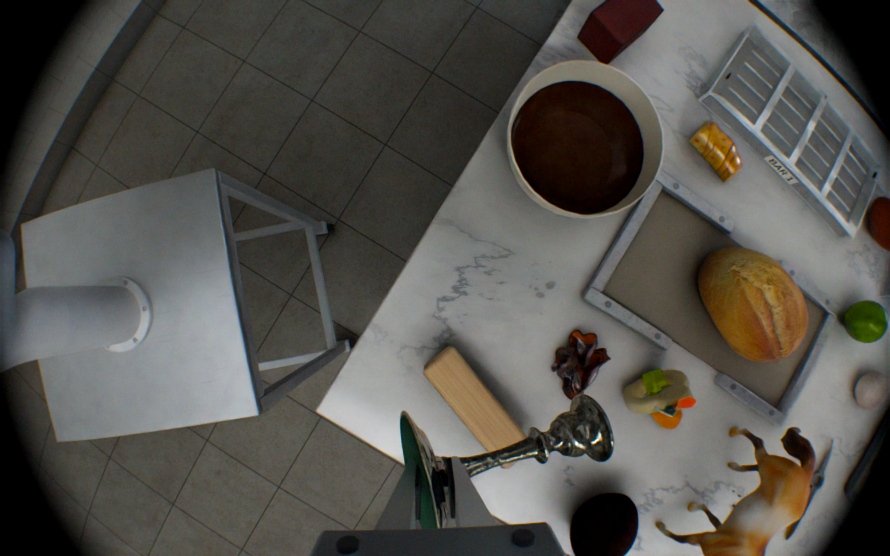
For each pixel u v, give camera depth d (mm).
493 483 452
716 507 461
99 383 613
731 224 450
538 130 447
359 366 447
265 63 1333
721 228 454
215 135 1327
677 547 459
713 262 425
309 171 1338
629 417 457
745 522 354
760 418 463
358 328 1341
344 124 1342
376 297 1344
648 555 458
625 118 428
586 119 449
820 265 466
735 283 395
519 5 1362
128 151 1317
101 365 614
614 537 388
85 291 513
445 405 450
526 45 1362
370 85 1345
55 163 1267
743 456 462
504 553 94
